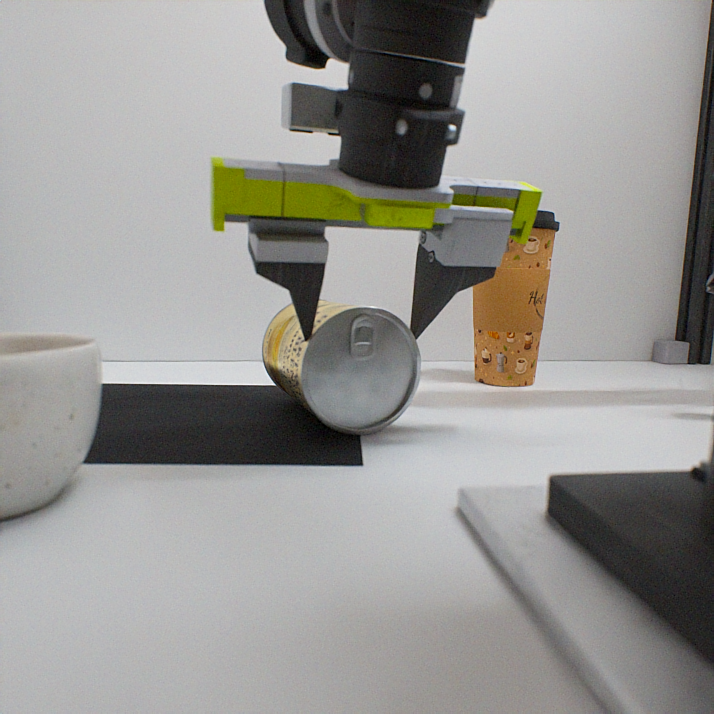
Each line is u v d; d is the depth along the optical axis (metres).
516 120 0.624
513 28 0.608
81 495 0.244
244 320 0.621
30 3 0.546
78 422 0.223
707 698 0.119
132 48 0.564
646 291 0.677
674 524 0.171
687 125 0.650
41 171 0.571
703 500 0.190
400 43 0.237
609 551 0.169
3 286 0.584
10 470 0.204
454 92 0.256
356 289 0.631
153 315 0.608
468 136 0.620
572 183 0.644
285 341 0.367
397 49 0.238
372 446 0.323
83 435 0.229
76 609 0.162
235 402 0.425
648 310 0.681
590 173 0.645
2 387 0.195
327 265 0.623
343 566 0.189
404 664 0.142
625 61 0.629
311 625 0.157
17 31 0.549
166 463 0.286
